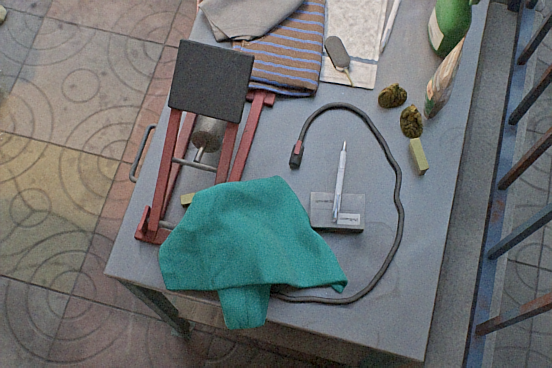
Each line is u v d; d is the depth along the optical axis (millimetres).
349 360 1436
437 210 1006
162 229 988
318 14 1107
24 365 1648
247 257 915
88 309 1696
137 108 1898
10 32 1994
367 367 1280
